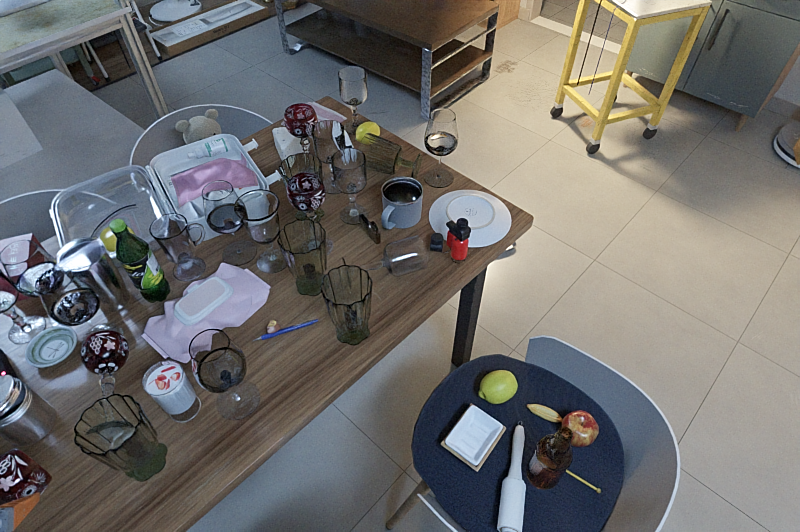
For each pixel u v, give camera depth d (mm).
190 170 1288
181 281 1191
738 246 2264
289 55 3359
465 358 1815
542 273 2165
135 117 2904
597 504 1103
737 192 2494
